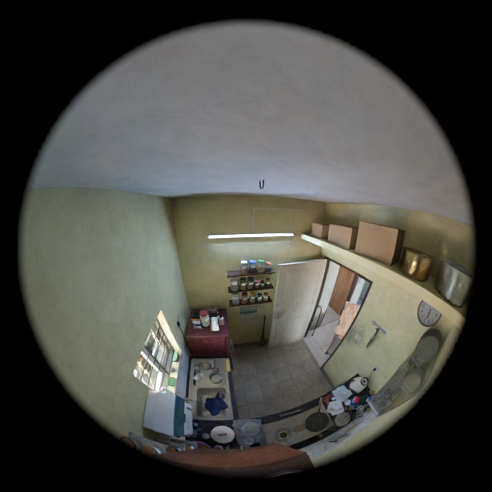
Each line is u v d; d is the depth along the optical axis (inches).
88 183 9.72
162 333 43.26
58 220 5.56
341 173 16.52
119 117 3.10
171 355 44.39
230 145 11.66
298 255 78.10
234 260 71.85
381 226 28.63
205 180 27.80
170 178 22.06
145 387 15.80
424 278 13.57
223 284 74.94
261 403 46.93
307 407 26.88
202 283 72.56
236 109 5.86
